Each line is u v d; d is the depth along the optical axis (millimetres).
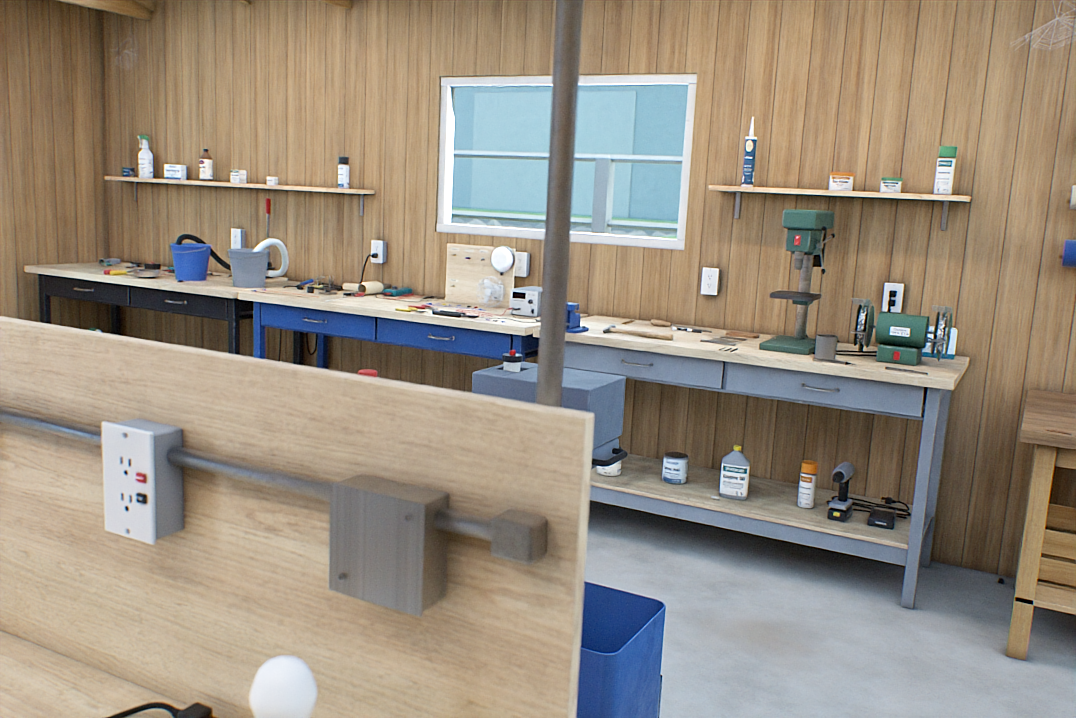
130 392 1049
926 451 3536
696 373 3915
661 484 4227
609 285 4695
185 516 1033
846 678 3077
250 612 1005
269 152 5603
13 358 1138
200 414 1002
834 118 4101
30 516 1163
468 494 854
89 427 1067
